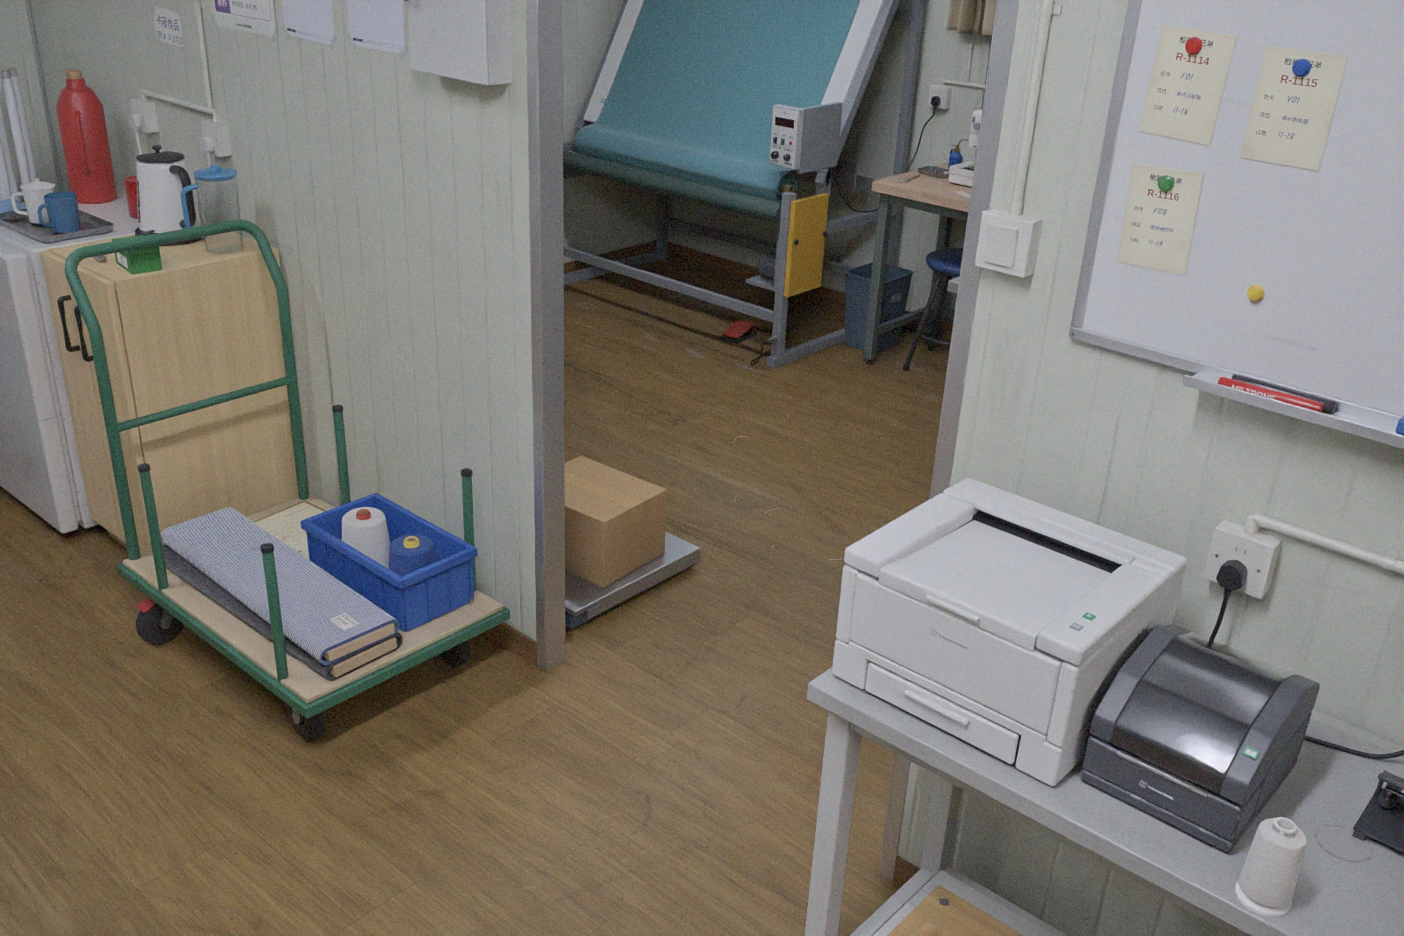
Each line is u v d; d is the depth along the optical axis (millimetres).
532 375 2810
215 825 2589
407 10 2725
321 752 2812
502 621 3020
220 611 2945
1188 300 1759
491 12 2477
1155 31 1680
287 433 3555
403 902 2421
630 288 5954
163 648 3147
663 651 3228
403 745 2846
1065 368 1931
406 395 3181
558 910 2419
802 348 5192
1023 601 1681
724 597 3478
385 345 3177
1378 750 1750
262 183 3339
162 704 2944
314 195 3188
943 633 1686
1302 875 1521
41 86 4051
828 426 4577
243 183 3404
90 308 2881
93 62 3778
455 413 3060
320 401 3479
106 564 3499
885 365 5167
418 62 2648
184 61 3421
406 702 2990
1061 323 1913
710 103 5299
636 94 5548
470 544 2977
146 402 3207
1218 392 1713
